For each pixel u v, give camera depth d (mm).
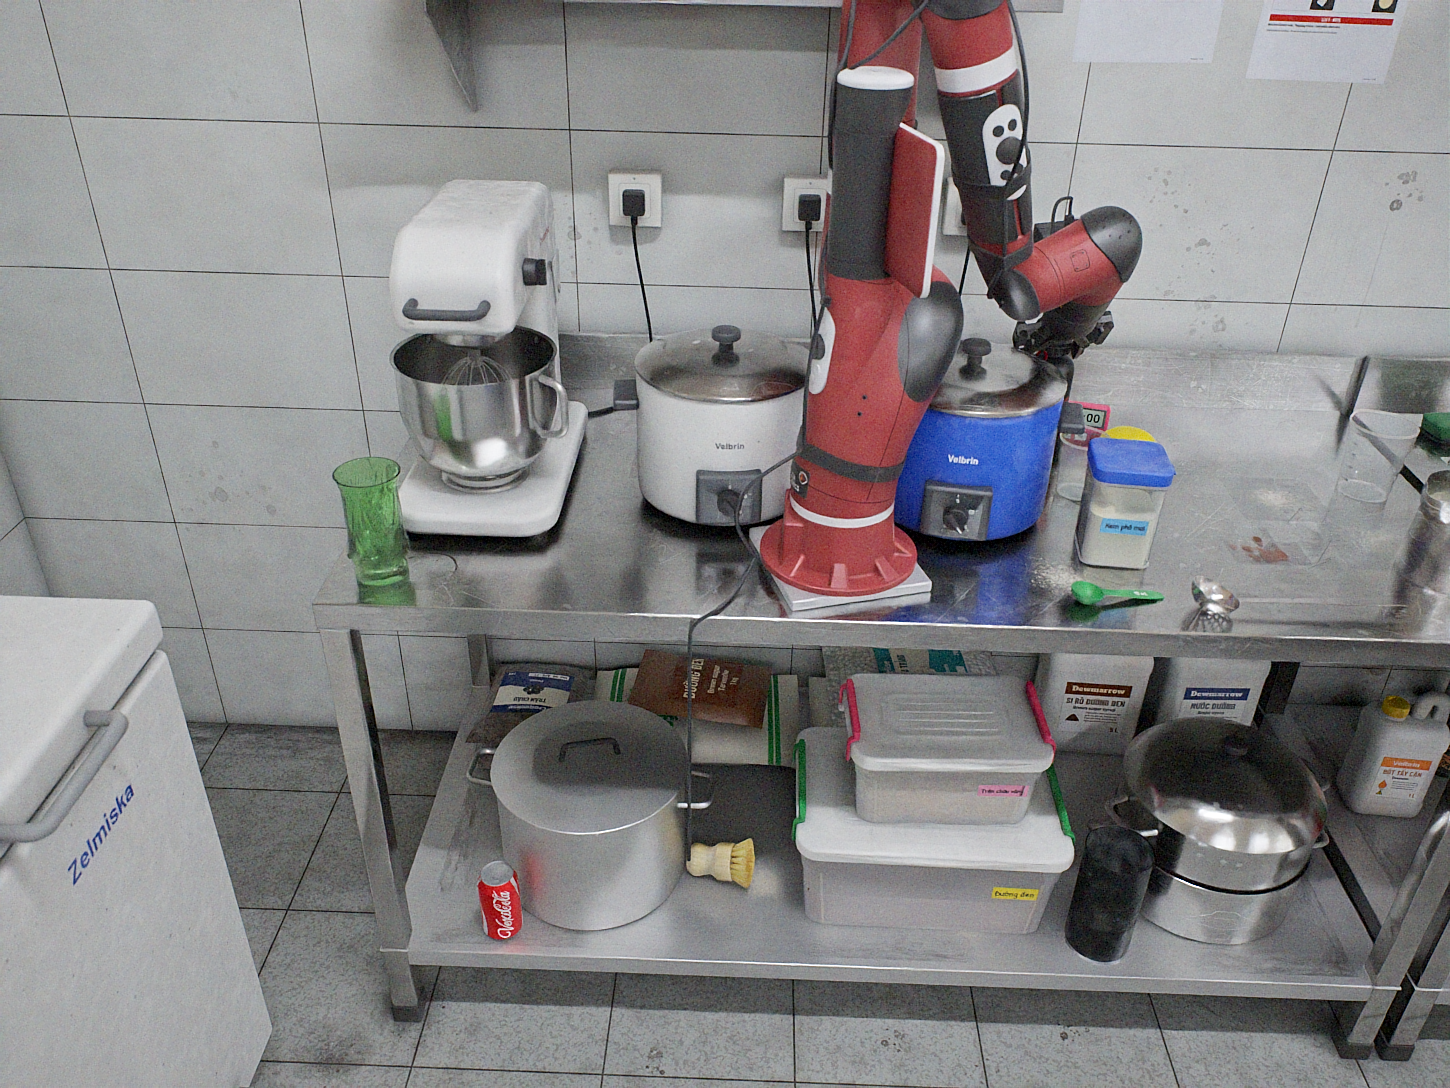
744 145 1880
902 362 1388
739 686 2183
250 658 2448
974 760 1731
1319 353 2031
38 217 1977
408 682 2469
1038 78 1815
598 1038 1904
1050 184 1897
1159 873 1858
